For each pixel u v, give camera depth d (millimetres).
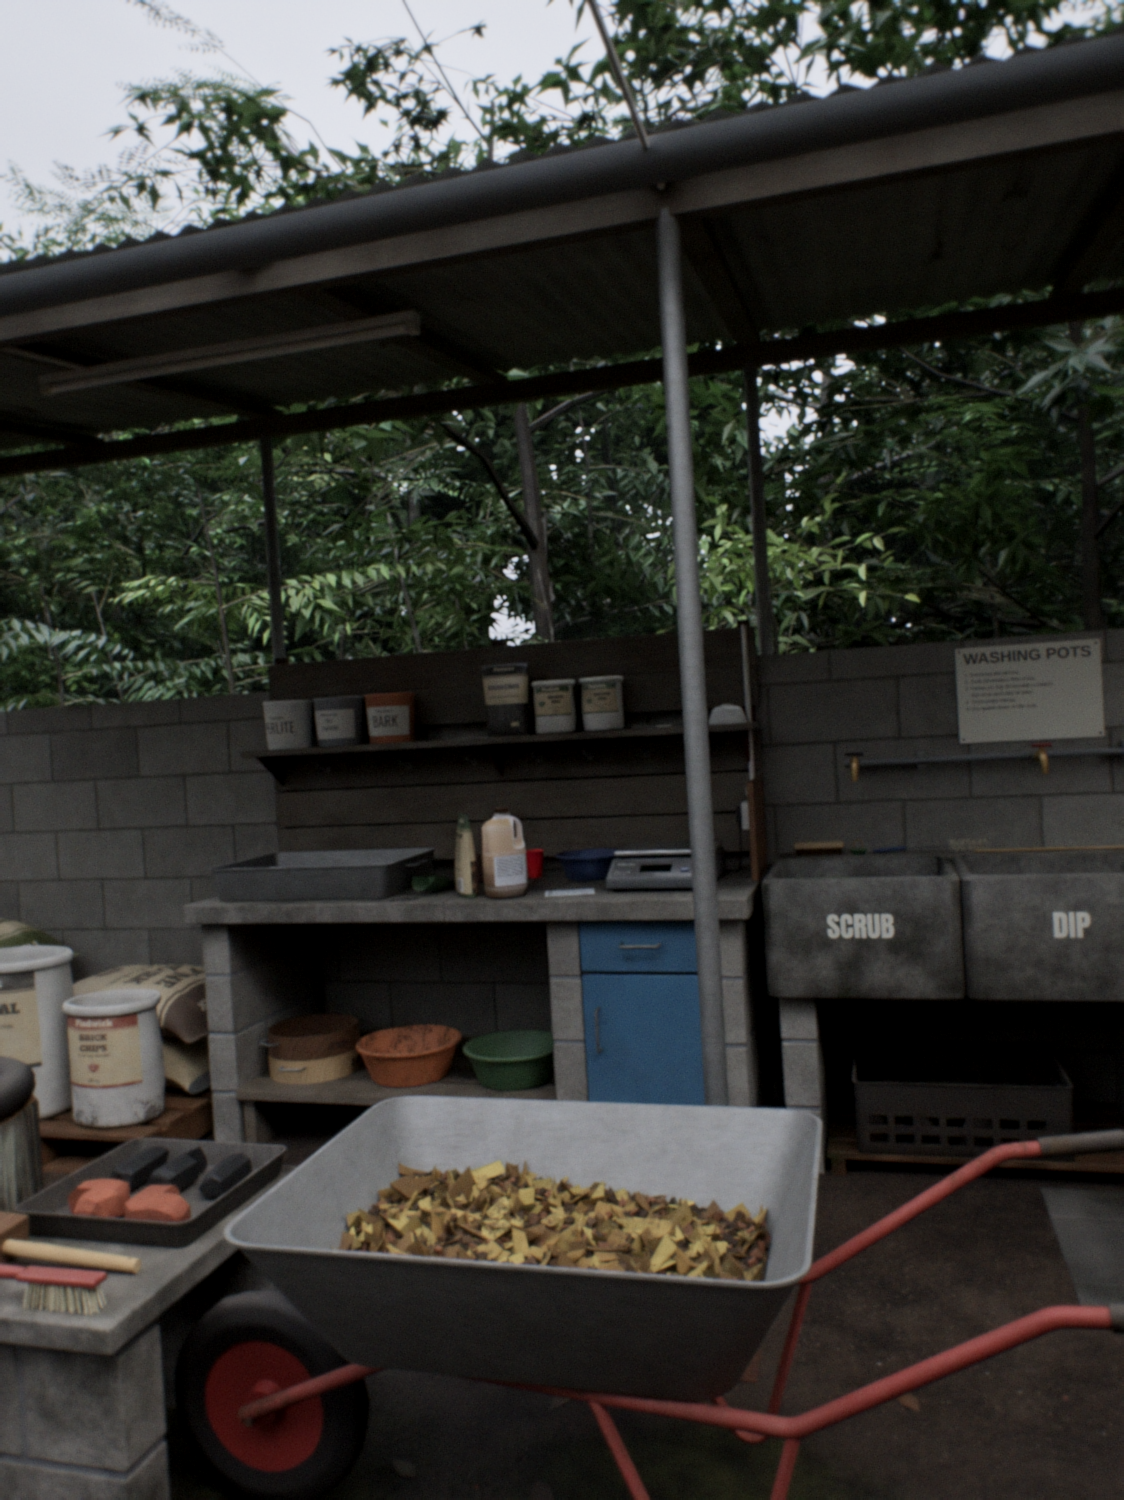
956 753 3443
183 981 3852
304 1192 1753
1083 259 2953
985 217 2744
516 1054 3546
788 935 3009
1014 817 3402
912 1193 2893
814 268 3041
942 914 2897
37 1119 2207
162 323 3004
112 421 4269
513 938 3865
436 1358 1548
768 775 3605
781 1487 1422
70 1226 1913
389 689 3898
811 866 3414
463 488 15548
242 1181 2010
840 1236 2678
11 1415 1721
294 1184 1741
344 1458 1794
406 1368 1576
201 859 4204
